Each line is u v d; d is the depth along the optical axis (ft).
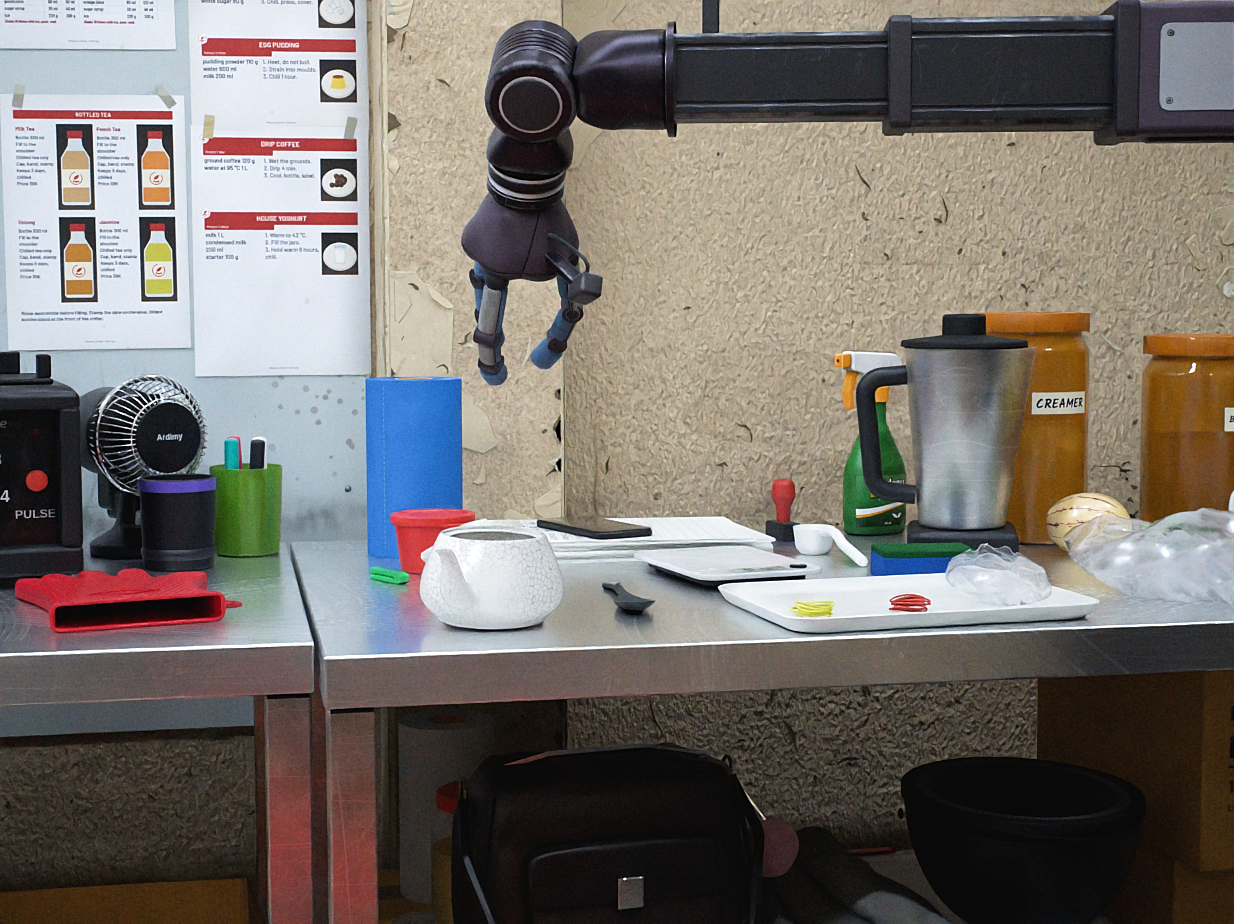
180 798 8.202
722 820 6.192
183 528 6.947
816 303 8.572
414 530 6.860
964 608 6.035
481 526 5.994
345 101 8.097
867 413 7.284
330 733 5.378
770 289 8.527
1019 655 5.741
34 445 6.627
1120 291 8.842
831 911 6.608
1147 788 7.092
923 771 6.920
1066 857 6.261
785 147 8.492
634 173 8.373
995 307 8.733
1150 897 7.135
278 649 5.551
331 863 5.407
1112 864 6.345
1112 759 7.331
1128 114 4.534
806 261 8.549
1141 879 7.202
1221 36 4.507
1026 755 8.925
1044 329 7.523
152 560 6.973
